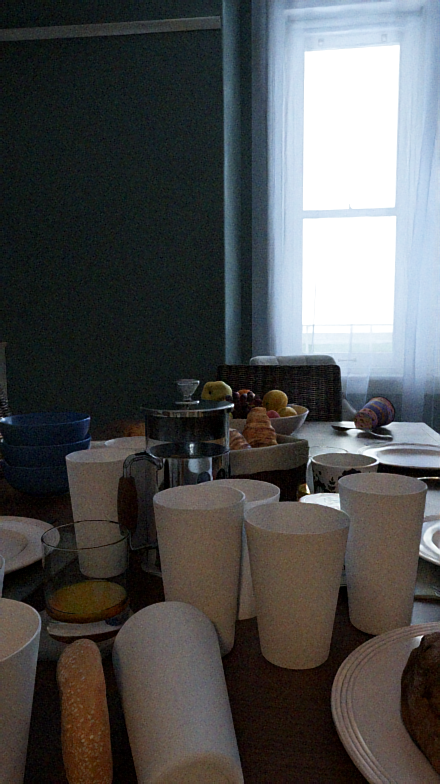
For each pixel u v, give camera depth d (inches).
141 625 17.55
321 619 20.13
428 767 15.07
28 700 13.28
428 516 33.19
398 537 21.61
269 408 61.40
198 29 120.82
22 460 39.14
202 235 125.19
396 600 22.10
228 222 126.65
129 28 122.09
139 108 123.97
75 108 125.47
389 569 21.83
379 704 17.42
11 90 126.61
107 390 131.08
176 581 20.43
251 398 61.54
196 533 19.85
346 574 23.17
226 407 26.87
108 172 126.07
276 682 19.69
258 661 20.90
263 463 36.67
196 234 125.31
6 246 130.27
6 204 129.30
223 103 122.06
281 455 37.32
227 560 20.41
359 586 22.43
